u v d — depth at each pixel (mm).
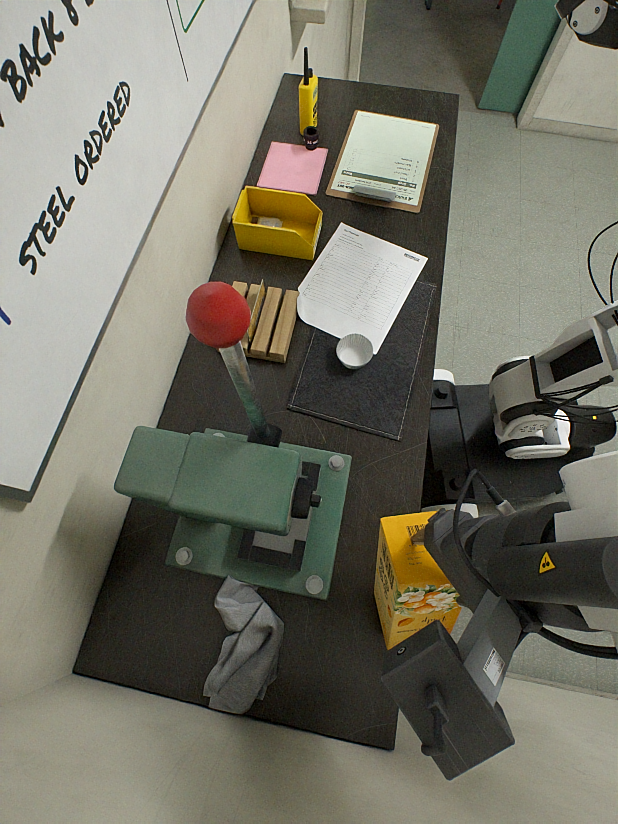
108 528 631
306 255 852
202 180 732
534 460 1450
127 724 483
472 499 1397
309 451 690
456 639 1397
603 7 602
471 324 1853
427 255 866
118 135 462
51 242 395
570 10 500
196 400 748
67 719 463
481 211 2099
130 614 621
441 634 234
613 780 611
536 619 269
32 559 470
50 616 523
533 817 458
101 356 533
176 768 413
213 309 222
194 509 413
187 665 596
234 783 409
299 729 575
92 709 501
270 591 632
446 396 1477
